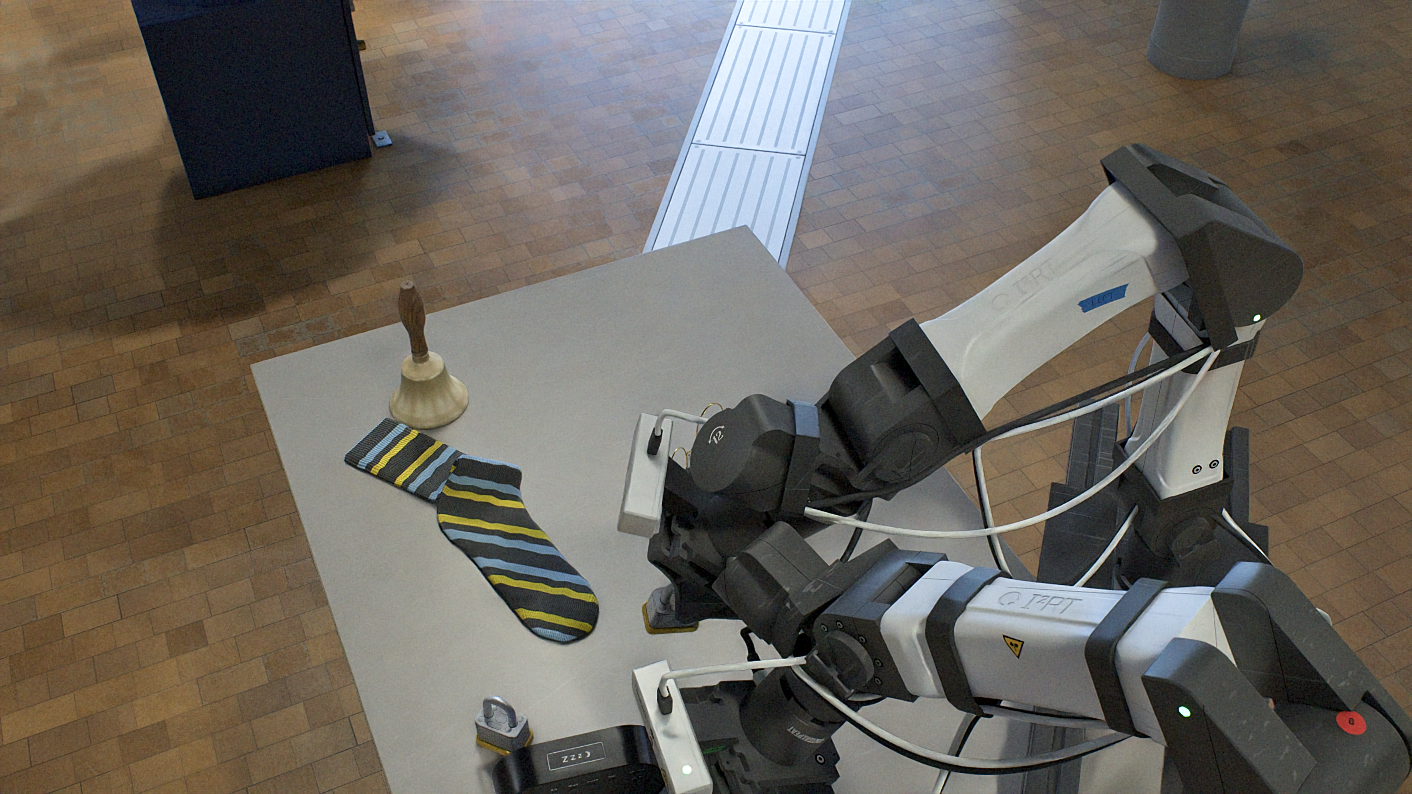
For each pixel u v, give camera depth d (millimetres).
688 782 817
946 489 1316
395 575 1240
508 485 1298
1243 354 937
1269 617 603
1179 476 1021
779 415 873
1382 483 2336
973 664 709
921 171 3021
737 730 880
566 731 1120
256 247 2825
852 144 3100
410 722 1127
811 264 2780
